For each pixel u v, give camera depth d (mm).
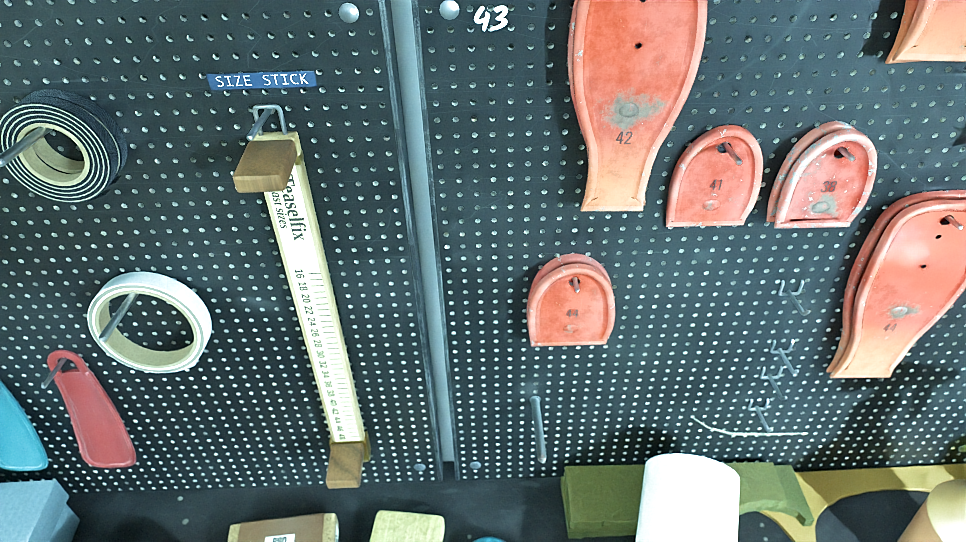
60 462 743
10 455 696
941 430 745
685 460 660
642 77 435
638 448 753
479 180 510
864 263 563
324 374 625
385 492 781
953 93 471
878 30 440
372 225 536
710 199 521
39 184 465
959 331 637
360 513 763
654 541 628
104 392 653
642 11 408
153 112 466
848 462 783
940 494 649
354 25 429
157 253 549
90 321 565
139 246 544
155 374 649
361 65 447
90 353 627
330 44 437
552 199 523
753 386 684
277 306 592
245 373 651
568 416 710
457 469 771
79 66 442
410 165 535
